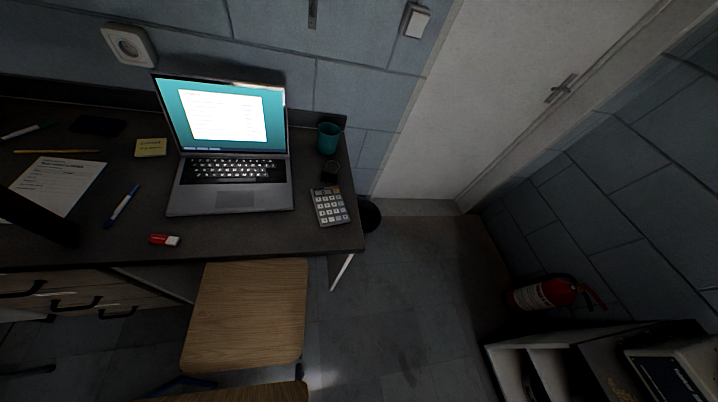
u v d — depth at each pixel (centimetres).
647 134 100.2
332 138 76.4
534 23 84.4
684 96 90.6
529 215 151.2
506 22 82.7
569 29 88.0
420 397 109.5
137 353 94.5
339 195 71.8
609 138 112.4
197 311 70.4
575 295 116.7
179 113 59.2
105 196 56.0
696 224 88.1
